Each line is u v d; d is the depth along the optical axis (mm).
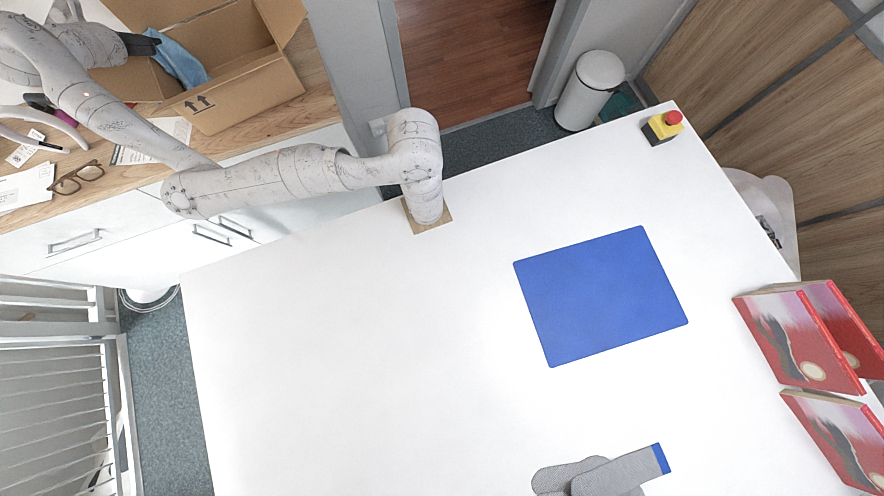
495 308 715
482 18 2008
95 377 2025
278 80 751
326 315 711
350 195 1213
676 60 1581
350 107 1283
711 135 1517
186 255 1170
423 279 734
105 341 1406
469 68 1897
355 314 712
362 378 675
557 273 734
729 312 712
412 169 465
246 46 830
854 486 599
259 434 645
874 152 1018
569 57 1497
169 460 1329
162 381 1416
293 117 802
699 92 1529
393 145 463
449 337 698
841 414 563
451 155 1733
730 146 1454
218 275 737
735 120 1393
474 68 1897
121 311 1502
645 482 621
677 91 1636
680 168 813
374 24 994
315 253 751
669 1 1385
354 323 706
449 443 641
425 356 687
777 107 1229
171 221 949
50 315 1906
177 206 501
